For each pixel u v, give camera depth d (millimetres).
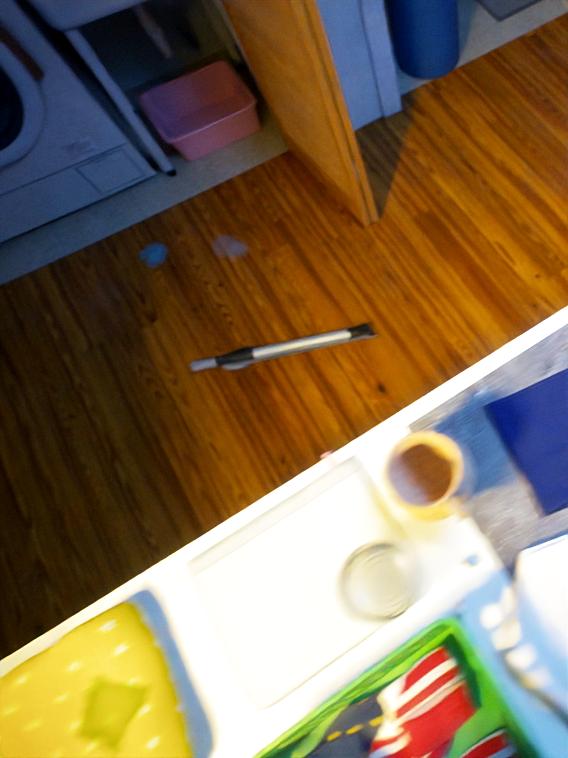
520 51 2236
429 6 1901
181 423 1637
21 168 1719
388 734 531
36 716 548
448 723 540
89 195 1903
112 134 1786
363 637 593
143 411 1653
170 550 1497
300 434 1620
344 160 1578
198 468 1584
